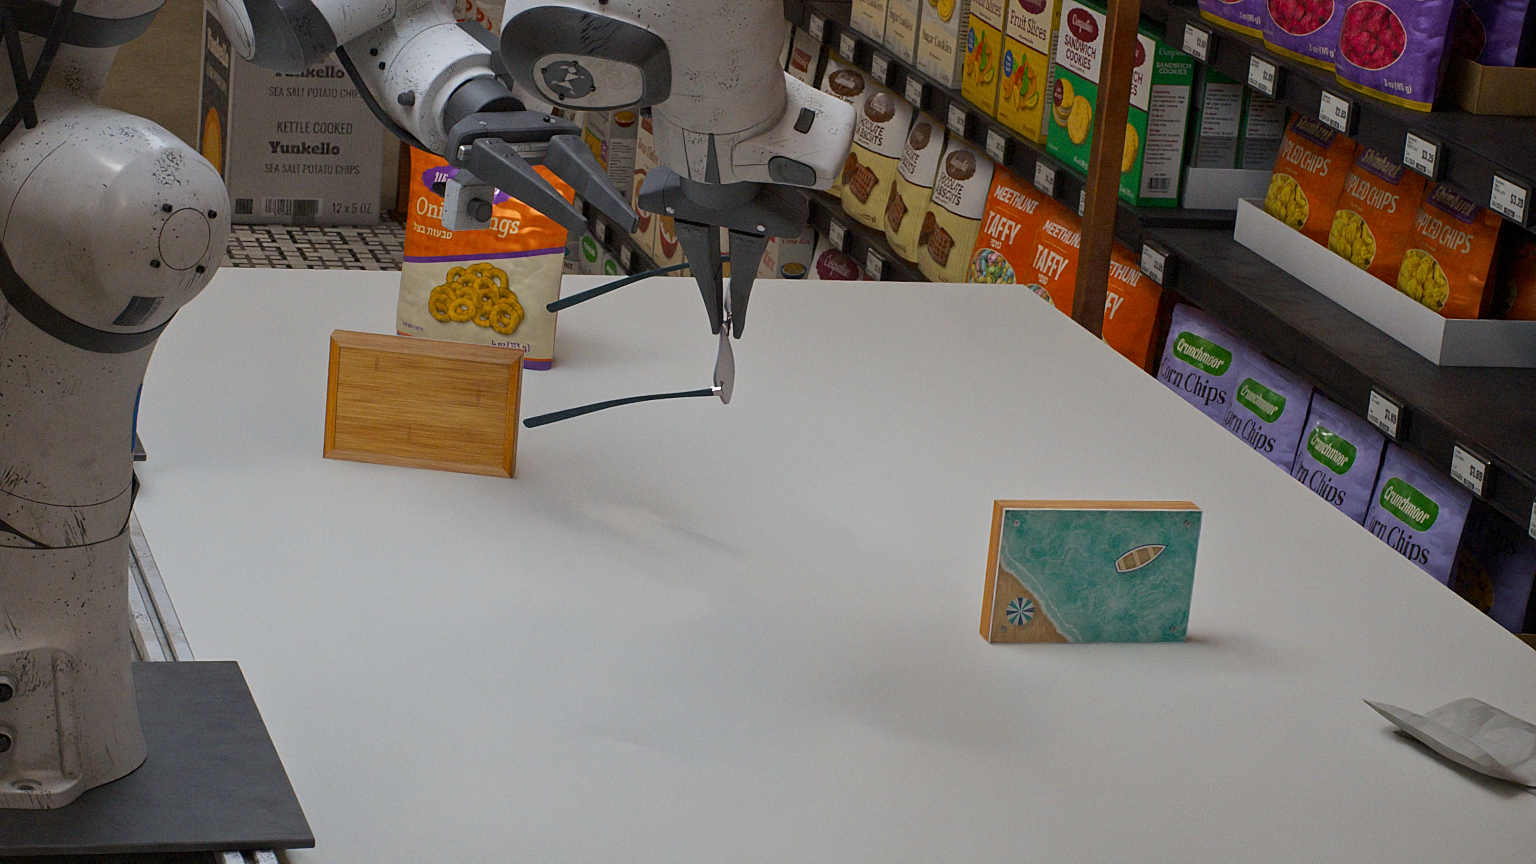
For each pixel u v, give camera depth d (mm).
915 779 2332
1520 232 3495
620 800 2251
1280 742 2461
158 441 2897
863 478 2979
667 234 5911
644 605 2616
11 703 2065
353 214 7724
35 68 1987
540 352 3204
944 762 2366
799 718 2420
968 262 4546
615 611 2598
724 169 2381
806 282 3627
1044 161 4197
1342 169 3748
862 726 2417
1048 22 4250
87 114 2000
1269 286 3711
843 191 4965
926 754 2377
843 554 2776
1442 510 3318
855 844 2217
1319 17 3544
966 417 3191
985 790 2324
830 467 3001
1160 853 2248
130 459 2091
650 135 6027
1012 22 4355
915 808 2283
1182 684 2558
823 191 5100
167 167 1966
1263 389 3694
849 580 2716
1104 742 2430
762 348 3358
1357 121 3421
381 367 2872
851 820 2254
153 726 2198
